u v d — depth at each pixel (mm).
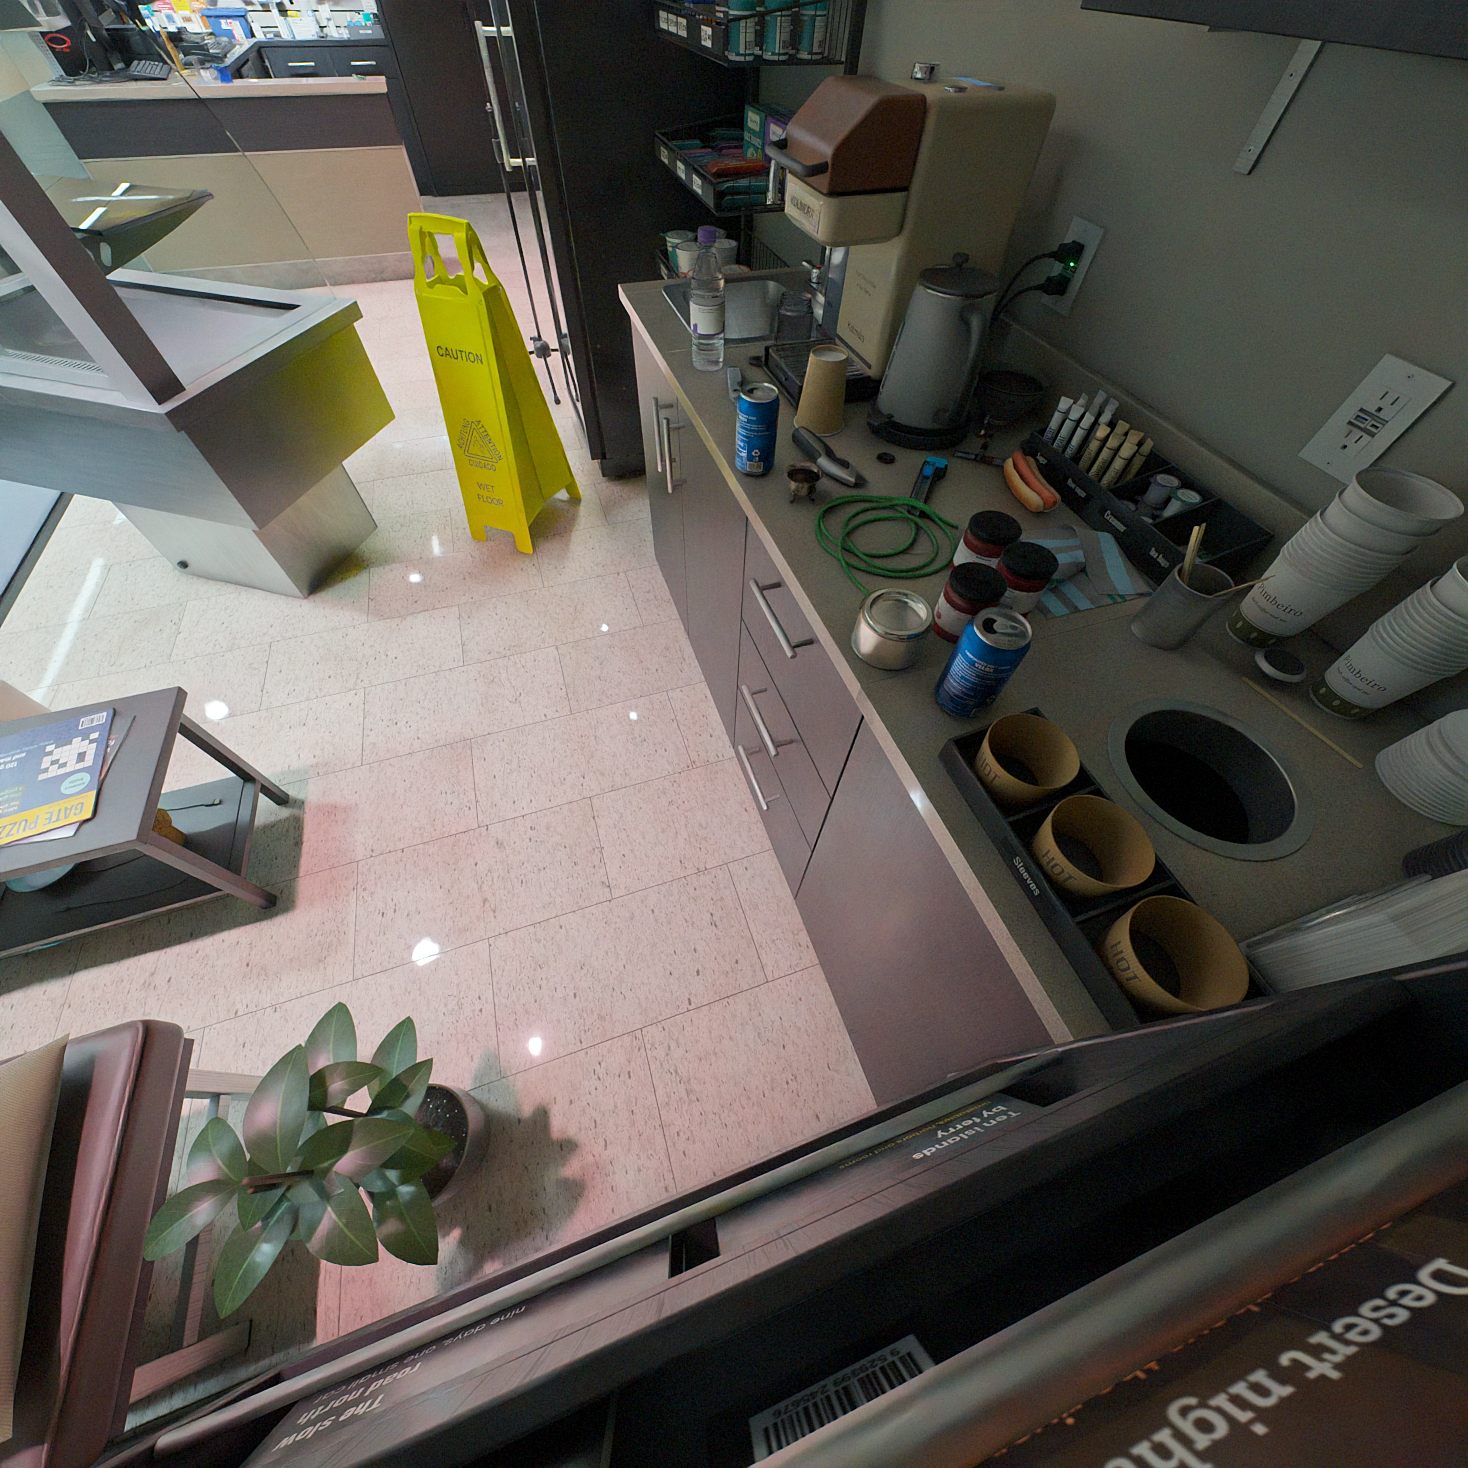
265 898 1376
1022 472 879
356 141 3290
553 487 2258
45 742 1138
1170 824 565
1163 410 852
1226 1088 158
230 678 1825
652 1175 1118
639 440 2389
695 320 1061
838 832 923
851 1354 144
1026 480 872
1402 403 614
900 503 858
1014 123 801
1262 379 729
